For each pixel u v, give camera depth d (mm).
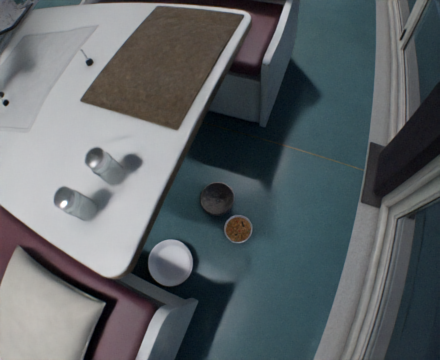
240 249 1100
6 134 549
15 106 586
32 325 507
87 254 406
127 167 465
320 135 1277
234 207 1177
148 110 507
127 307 619
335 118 1308
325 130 1285
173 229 1165
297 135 1290
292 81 1433
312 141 1268
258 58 916
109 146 489
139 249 416
